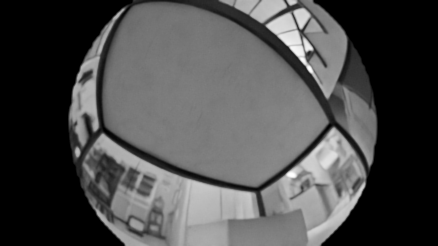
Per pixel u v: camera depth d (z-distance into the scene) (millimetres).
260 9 988
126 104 442
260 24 255
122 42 251
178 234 585
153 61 349
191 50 346
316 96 425
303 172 2337
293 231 181
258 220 197
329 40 179
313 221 795
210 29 302
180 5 217
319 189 1371
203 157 665
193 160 681
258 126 550
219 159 679
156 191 2378
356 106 290
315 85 374
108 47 219
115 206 1017
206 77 411
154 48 318
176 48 334
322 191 1278
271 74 406
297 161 711
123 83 376
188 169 740
